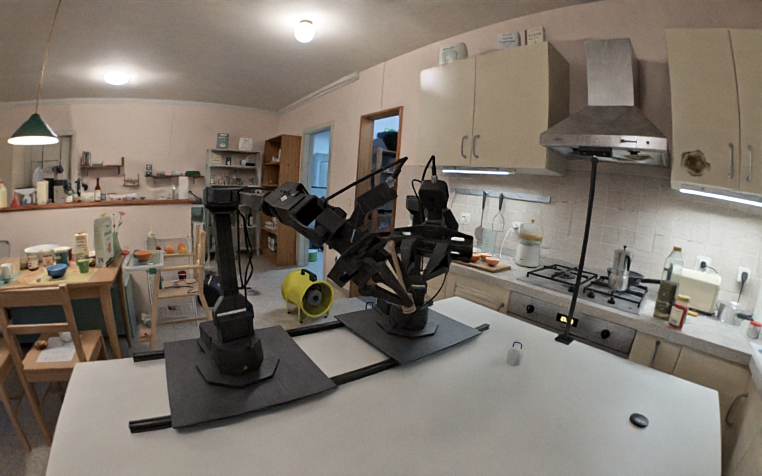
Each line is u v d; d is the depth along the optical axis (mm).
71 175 3369
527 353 948
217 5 1719
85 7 1243
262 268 4525
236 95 4161
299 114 4579
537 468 474
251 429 552
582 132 1167
